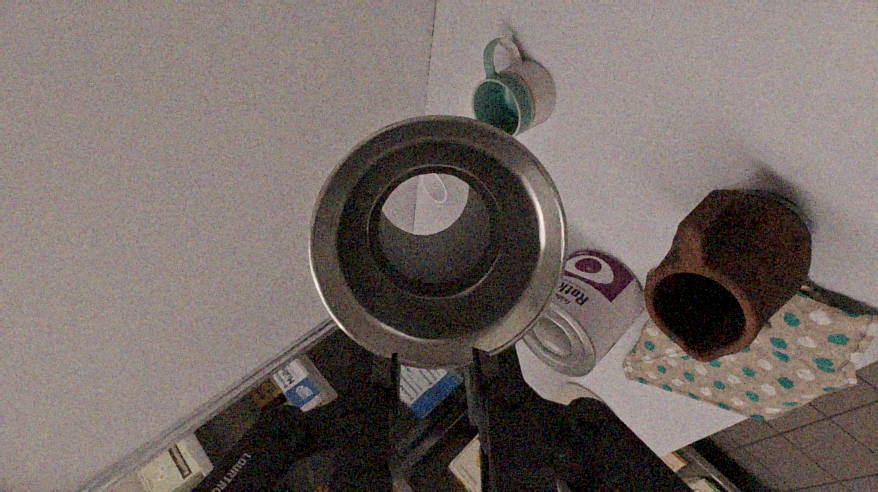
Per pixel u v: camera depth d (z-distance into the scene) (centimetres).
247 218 72.1
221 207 66.9
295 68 60.7
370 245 13.4
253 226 74.3
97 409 75.5
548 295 11.7
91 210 53.1
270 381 185.9
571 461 10.3
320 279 11.2
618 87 56.1
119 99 47.6
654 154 57.1
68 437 74.8
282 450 9.3
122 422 82.5
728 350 42.8
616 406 90.4
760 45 43.3
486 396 11.2
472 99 64.8
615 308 65.6
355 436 9.7
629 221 65.2
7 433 65.2
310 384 172.7
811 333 50.6
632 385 83.4
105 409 76.9
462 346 12.1
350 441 9.6
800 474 152.9
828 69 40.6
